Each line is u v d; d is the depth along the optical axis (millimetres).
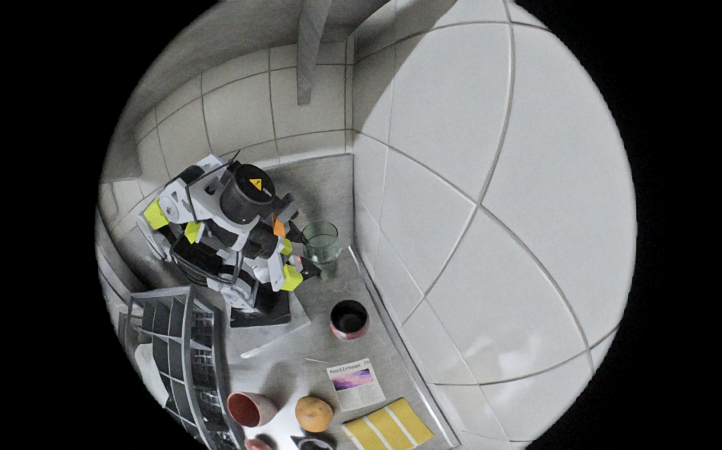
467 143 101
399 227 241
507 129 66
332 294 416
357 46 185
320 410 162
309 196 376
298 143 307
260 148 278
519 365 64
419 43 87
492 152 84
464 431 97
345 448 114
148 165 121
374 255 384
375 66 169
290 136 292
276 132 272
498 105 64
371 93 207
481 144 90
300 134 298
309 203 388
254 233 193
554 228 53
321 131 311
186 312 182
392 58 132
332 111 288
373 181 292
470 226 121
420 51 93
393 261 289
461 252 136
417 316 240
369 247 407
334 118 300
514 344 77
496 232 97
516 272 83
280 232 228
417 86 122
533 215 66
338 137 332
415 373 257
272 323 315
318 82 235
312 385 236
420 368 258
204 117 171
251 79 174
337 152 355
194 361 168
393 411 188
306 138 307
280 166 303
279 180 321
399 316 316
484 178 97
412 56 105
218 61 96
